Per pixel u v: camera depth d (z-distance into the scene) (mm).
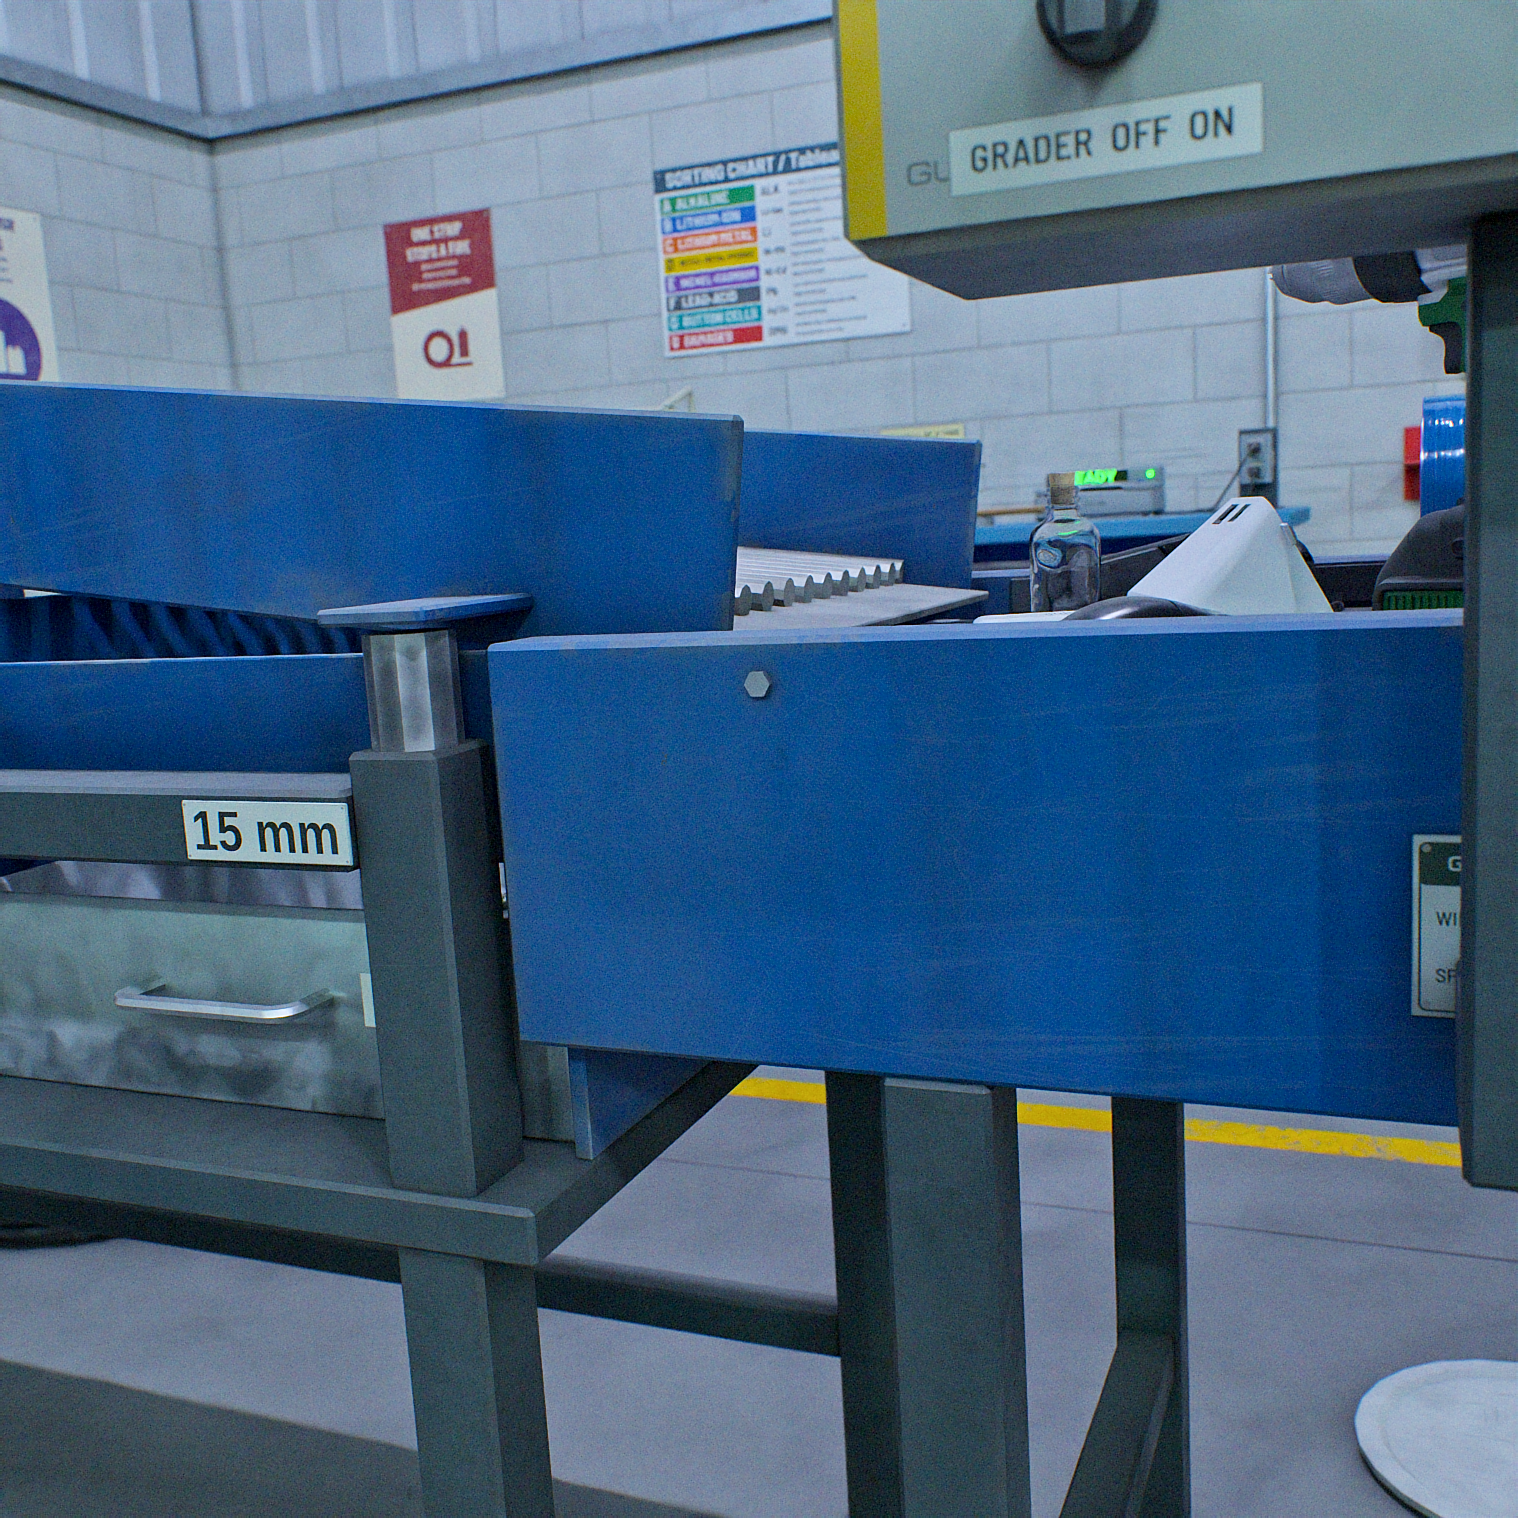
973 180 440
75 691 863
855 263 4522
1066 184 430
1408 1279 1845
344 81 5095
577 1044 733
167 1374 1799
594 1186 779
